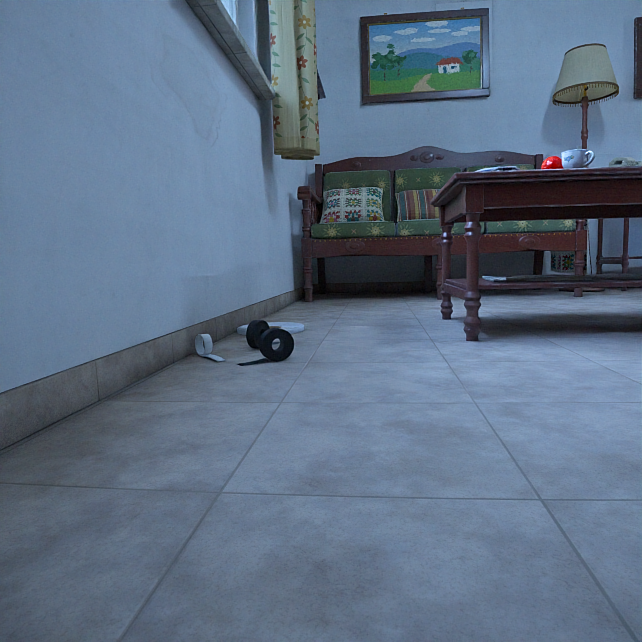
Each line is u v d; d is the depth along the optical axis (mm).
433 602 305
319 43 3270
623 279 1373
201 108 1321
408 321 1732
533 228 2530
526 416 661
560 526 386
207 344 1156
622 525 383
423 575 332
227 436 620
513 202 1228
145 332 987
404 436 602
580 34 3079
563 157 1242
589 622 280
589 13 3056
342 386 854
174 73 1141
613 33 3055
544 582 319
